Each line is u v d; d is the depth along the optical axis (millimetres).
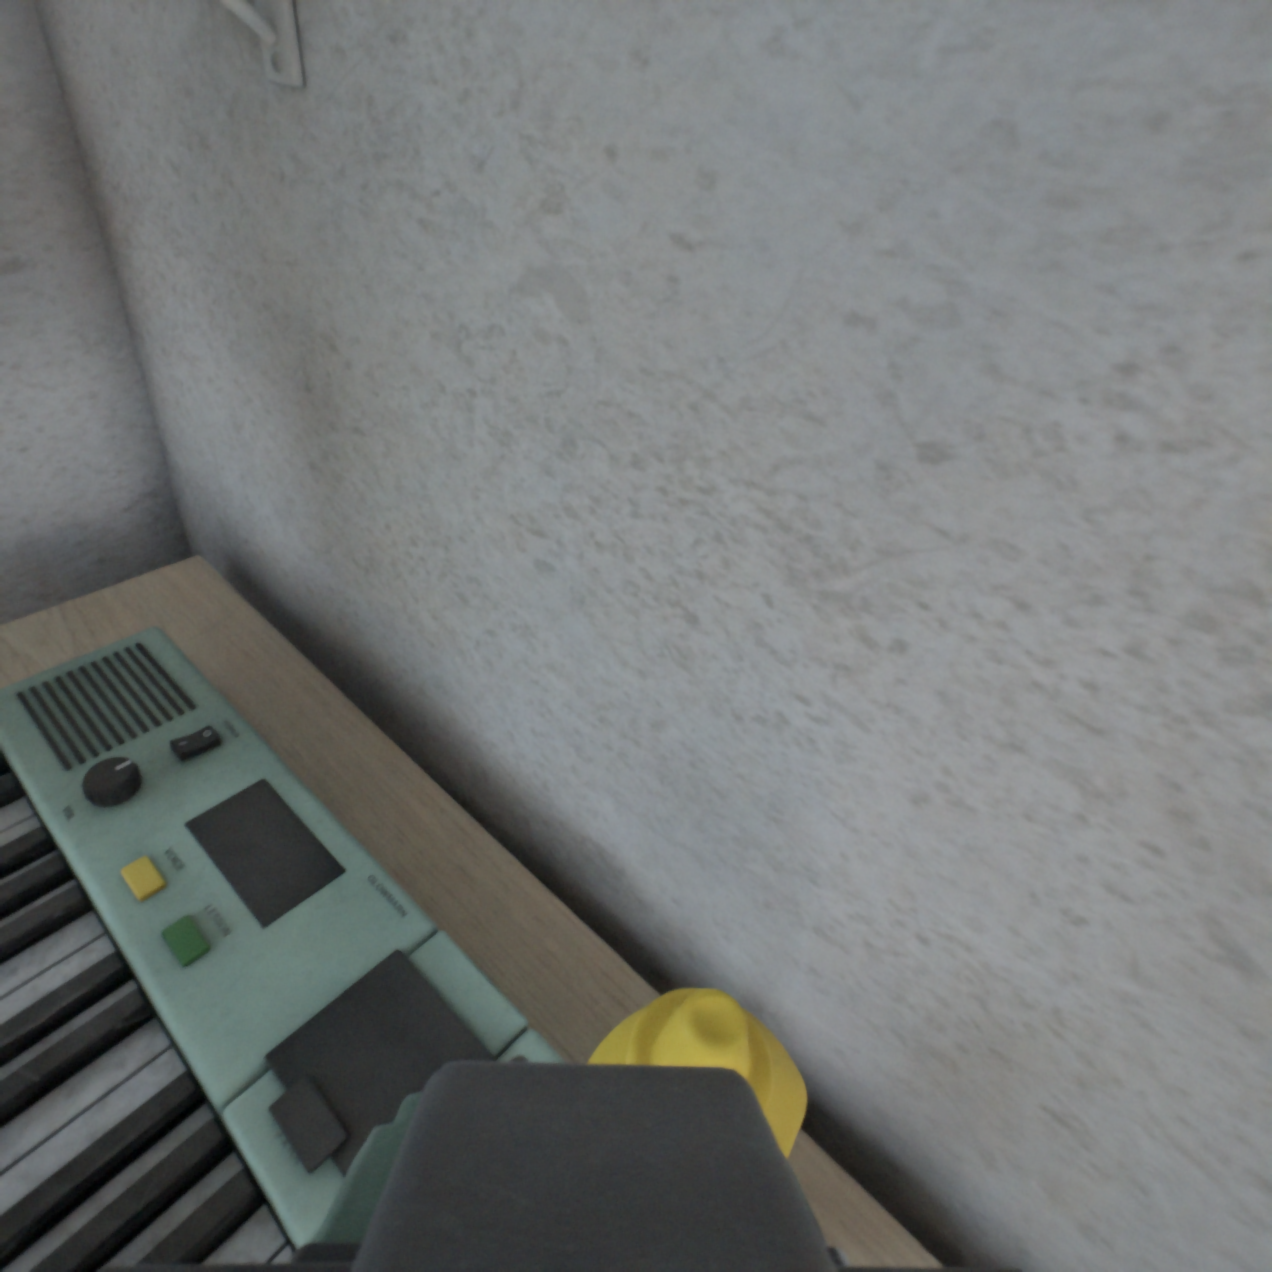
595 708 384
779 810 319
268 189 415
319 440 485
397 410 408
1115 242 172
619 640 350
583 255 280
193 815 402
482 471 375
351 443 457
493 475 370
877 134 197
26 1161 295
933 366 209
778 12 202
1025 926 257
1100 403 185
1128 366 179
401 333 378
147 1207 280
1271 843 196
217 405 584
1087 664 211
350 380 430
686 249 249
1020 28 169
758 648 293
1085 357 184
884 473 231
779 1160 62
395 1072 308
